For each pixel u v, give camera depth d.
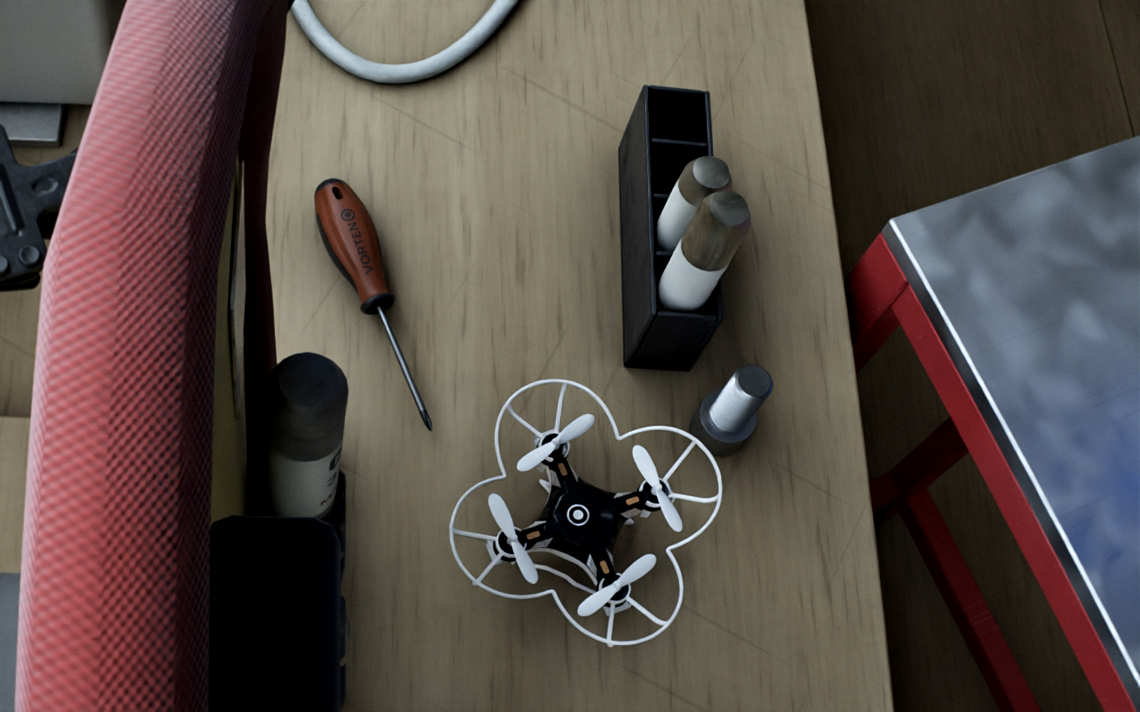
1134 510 0.774
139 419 0.173
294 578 0.262
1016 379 0.793
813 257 0.832
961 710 1.670
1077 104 2.068
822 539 0.764
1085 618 0.765
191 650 0.169
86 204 0.186
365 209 0.769
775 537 0.760
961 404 0.815
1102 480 0.777
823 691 0.731
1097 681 0.772
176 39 0.214
